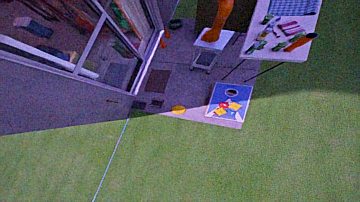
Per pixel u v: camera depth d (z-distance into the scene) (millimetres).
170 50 1881
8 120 597
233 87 1450
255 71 1581
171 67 1822
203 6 1234
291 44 806
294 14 903
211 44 1039
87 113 1062
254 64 1601
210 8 1246
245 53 922
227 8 676
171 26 1868
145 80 1863
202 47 1069
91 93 1026
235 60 1659
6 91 557
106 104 1263
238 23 1369
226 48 1716
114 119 1511
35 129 723
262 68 1639
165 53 1888
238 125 1497
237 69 1630
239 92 1426
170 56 1861
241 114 1377
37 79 649
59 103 803
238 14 1258
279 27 903
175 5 2075
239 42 1697
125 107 1670
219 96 1461
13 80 566
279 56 871
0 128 581
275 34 899
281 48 879
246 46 930
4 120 584
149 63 1908
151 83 1825
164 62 1861
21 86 599
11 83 563
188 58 1797
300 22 889
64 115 866
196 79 1712
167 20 1979
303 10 893
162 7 1668
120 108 1555
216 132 1595
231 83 1610
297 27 875
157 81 1812
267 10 954
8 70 540
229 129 1572
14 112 608
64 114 863
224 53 1707
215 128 1607
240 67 1628
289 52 863
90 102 1050
